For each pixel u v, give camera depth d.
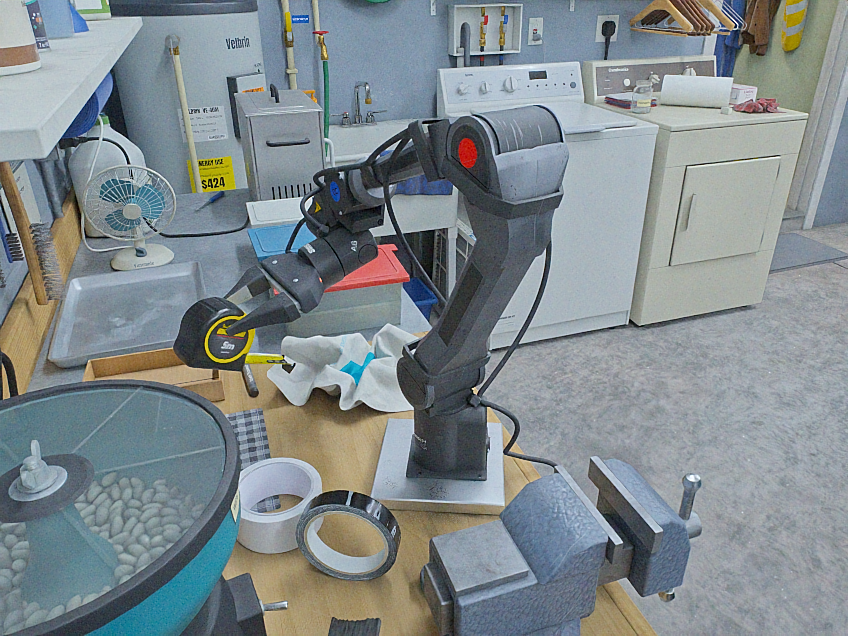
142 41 2.074
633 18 3.088
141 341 1.091
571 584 0.555
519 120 0.526
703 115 2.716
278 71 2.736
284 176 1.565
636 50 3.224
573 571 0.538
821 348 2.817
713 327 2.995
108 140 1.372
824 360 2.730
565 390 2.554
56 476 0.441
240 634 0.541
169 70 2.109
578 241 2.669
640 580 0.589
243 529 0.681
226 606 0.528
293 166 1.561
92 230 1.526
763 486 2.064
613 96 2.927
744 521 1.933
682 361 2.735
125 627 0.376
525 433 2.316
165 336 1.105
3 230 0.895
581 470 2.140
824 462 2.162
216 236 1.542
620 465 0.614
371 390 0.905
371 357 0.990
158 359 1.006
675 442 2.263
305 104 1.577
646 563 0.575
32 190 1.268
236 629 0.535
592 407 2.451
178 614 0.405
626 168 2.590
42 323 1.105
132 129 2.264
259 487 0.747
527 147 0.526
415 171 0.637
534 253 0.576
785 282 3.422
